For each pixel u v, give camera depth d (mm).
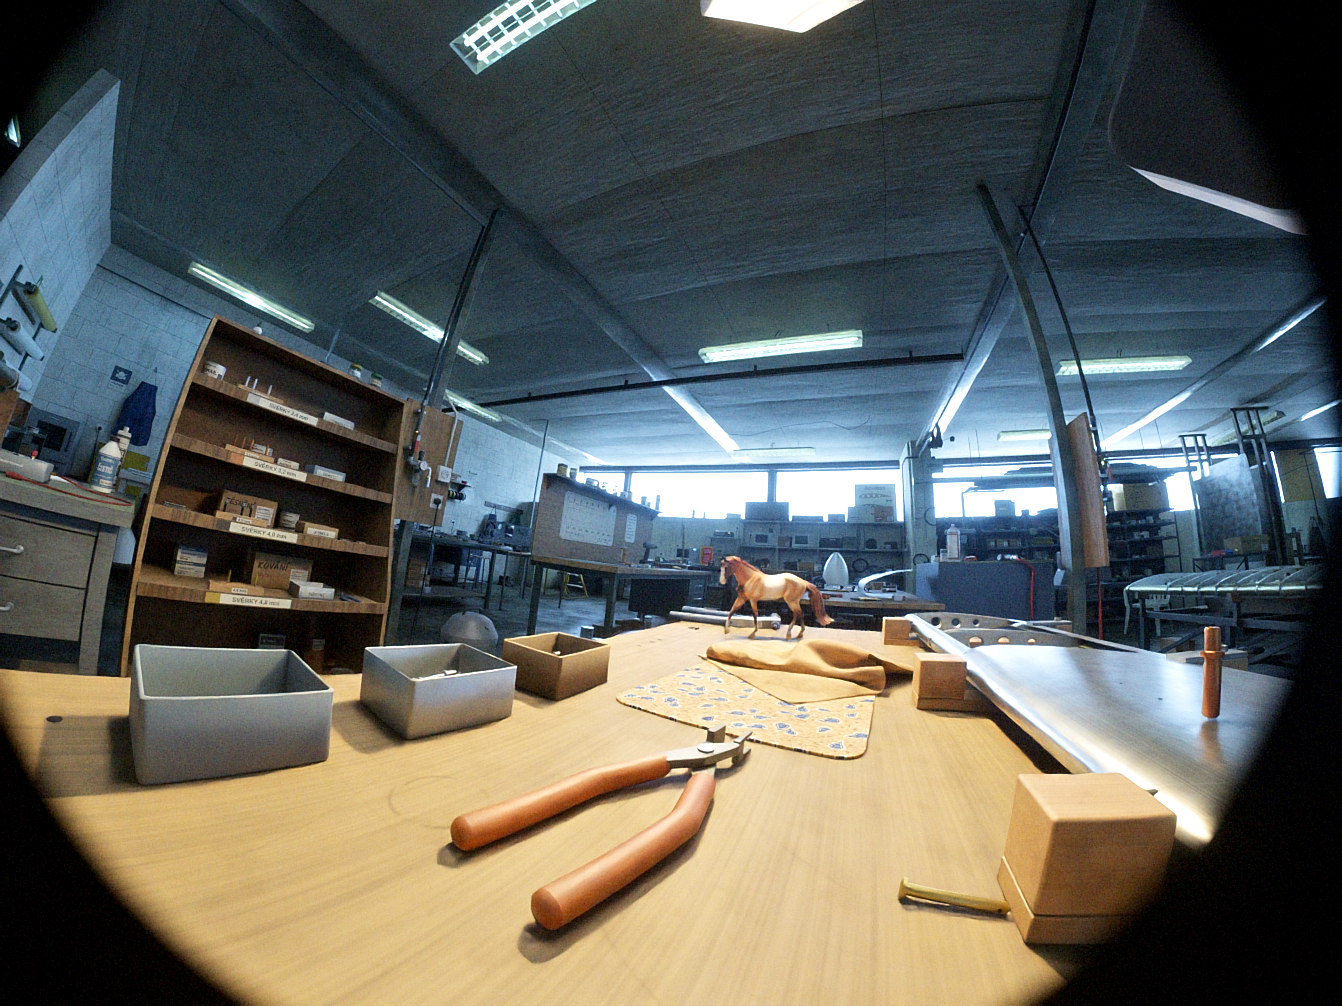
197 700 107
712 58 1560
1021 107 1362
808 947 79
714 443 7678
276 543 1450
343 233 2896
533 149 2179
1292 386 2204
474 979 61
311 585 1366
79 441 2454
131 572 834
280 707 136
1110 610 4435
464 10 1361
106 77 1115
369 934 66
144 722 86
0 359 539
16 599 389
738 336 4052
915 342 3637
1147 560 4494
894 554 6897
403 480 2001
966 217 2128
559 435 8302
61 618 470
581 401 6287
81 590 523
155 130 1623
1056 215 1869
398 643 2668
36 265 1365
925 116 1602
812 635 757
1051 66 1116
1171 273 1843
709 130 1970
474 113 1934
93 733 85
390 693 211
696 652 563
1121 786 75
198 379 1055
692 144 2077
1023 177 1724
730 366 4695
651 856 119
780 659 481
